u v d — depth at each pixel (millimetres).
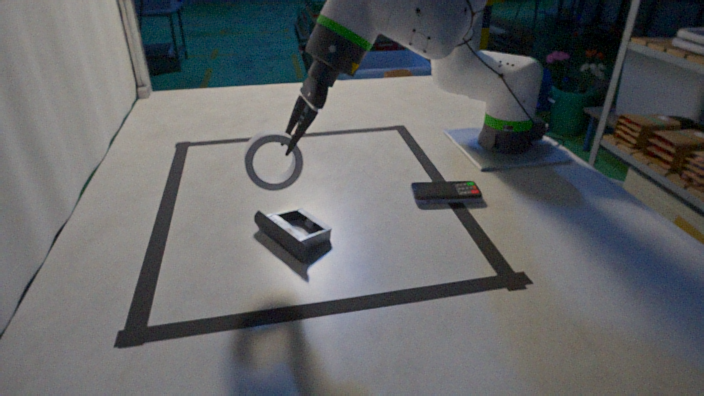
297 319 776
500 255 930
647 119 1924
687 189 1659
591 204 1102
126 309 794
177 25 7367
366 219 1042
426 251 941
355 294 830
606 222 1035
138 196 1125
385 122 1555
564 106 3396
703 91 2375
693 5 5452
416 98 1773
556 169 1261
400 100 1751
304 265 900
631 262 911
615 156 2187
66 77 1120
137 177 1210
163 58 4908
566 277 872
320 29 783
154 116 1597
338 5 763
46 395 645
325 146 1384
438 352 718
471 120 1575
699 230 1688
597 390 658
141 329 754
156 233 990
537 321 774
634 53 2791
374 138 1437
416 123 1548
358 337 743
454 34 737
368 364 697
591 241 972
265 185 863
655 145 1833
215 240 970
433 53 756
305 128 823
